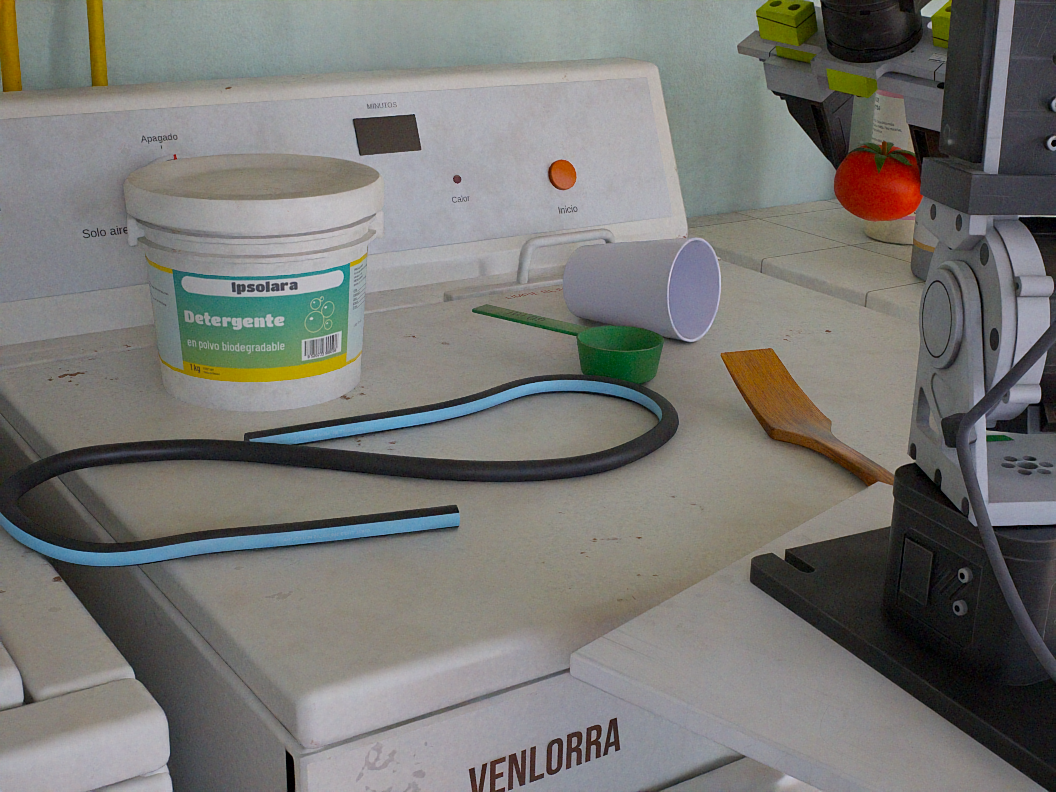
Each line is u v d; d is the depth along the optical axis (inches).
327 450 33.91
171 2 51.57
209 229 35.41
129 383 39.54
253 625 26.90
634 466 34.72
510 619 27.36
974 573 23.21
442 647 26.30
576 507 32.36
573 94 53.39
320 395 38.29
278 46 54.28
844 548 27.96
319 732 24.90
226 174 38.83
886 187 35.60
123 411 37.46
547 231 52.30
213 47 52.90
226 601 27.77
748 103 67.89
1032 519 22.76
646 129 55.02
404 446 35.61
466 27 58.46
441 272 50.16
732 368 38.49
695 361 42.53
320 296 37.21
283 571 29.03
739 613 26.20
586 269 44.78
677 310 45.62
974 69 22.50
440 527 30.89
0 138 42.53
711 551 30.37
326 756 25.26
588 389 39.40
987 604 23.02
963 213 22.83
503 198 51.44
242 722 27.24
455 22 58.12
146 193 36.07
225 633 27.21
